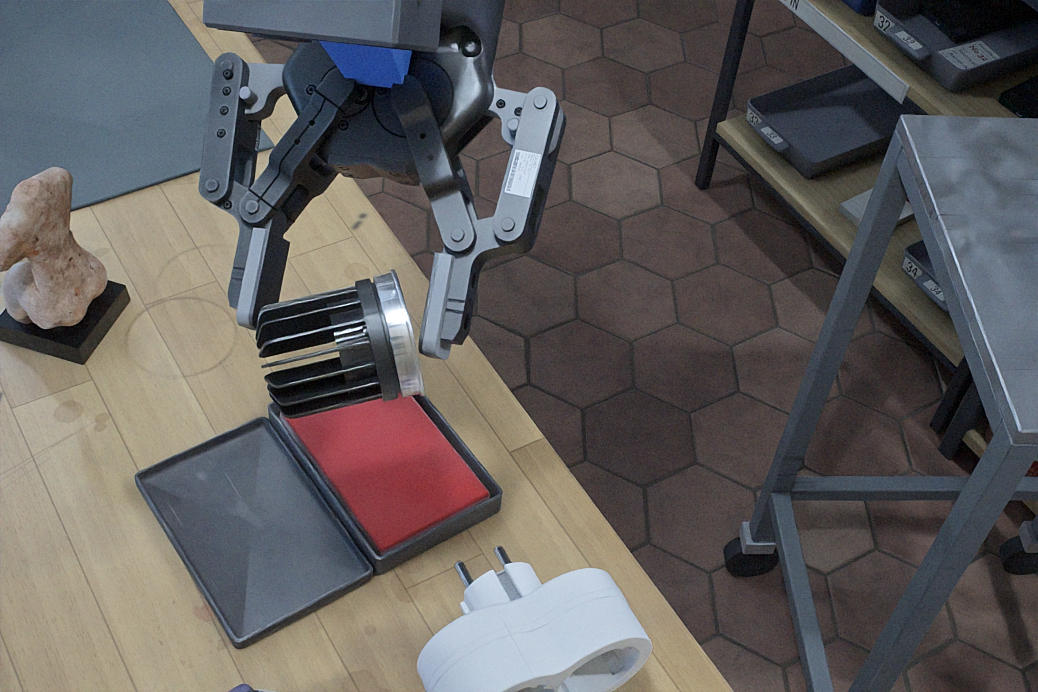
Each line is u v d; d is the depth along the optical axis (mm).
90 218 761
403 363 479
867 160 2118
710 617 1708
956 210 1110
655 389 1957
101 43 865
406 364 480
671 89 2446
